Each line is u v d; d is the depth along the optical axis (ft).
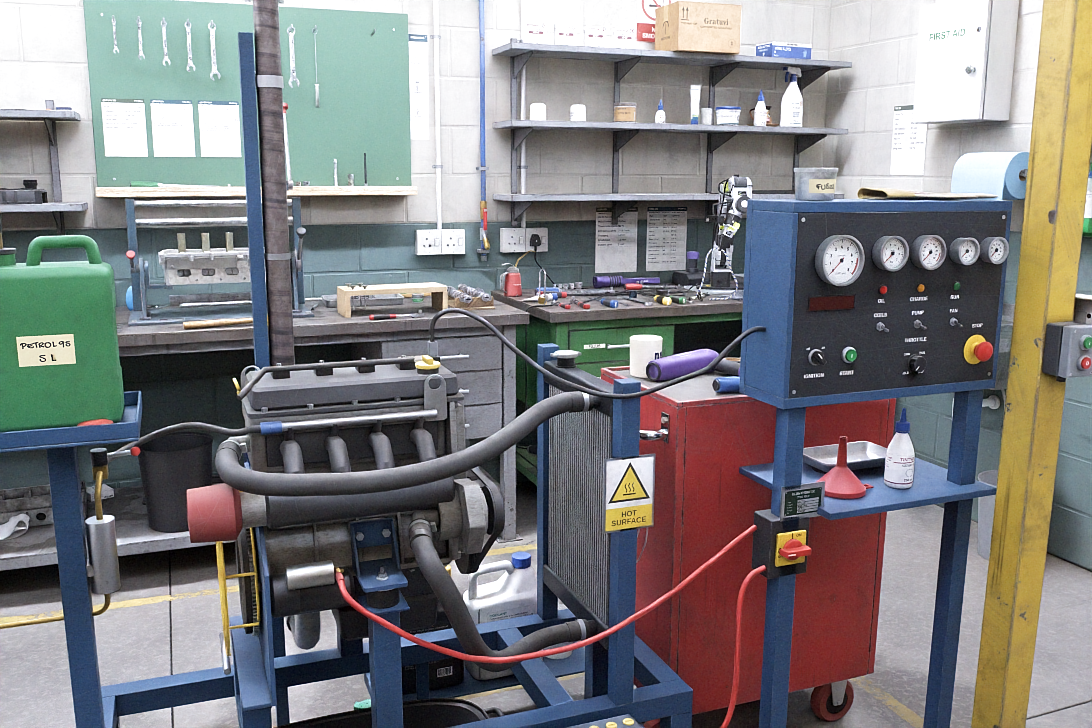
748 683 7.566
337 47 12.428
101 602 10.461
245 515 5.335
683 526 7.065
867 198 6.374
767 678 6.299
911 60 13.548
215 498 5.258
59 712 8.307
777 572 6.087
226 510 5.244
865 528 7.709
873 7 14.188
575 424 6.736
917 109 12.830
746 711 8.395
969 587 10.929
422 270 13.494
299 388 5.678
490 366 11.747
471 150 13.425
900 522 12.986
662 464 7.135
